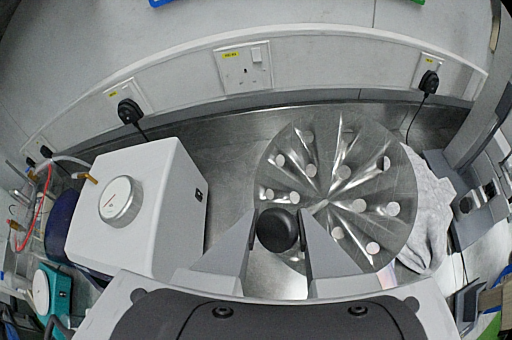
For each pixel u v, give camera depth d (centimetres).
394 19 18.5
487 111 11.9
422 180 27.5
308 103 35.1
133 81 25.6
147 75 25.9
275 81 28.8
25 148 33.9
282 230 8.8
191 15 21.7
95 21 17.5
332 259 6.9
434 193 23.9
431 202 23.3
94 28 18.6
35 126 32.6
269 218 9.3
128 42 23.4
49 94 26.1
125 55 25.4
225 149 43.8
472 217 18.7
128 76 25.3
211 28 24.1
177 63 25.0
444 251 17.0
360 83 27.7
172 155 23.6
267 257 28.7
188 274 6.5
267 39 22.5
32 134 34.1
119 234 17.5
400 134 37.7
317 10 20.9
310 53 24.1
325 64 25.5
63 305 21.4
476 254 15.5
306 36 21.7
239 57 24.2
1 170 34.3
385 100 32.9
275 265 27.7
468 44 13.0
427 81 21.4
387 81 26.2
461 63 16.1
